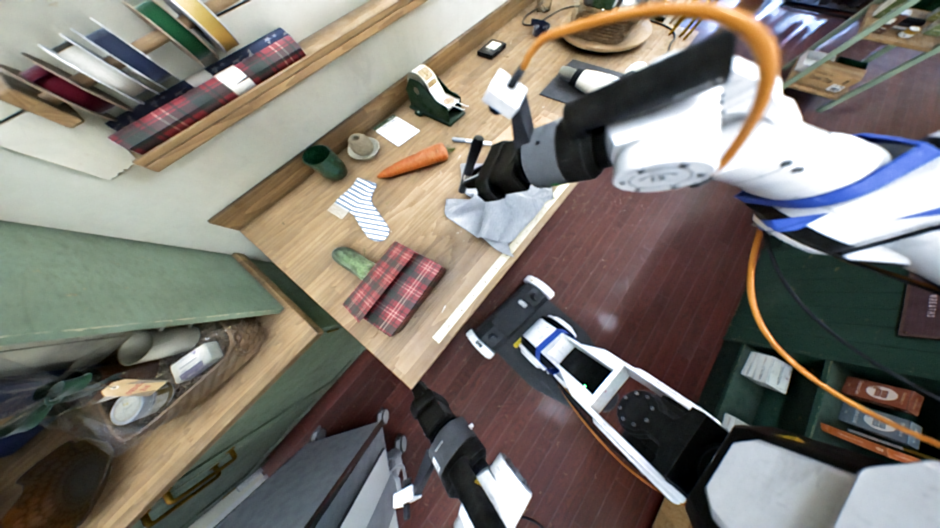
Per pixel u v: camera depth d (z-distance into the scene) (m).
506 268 0.507
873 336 0.774
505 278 1.367
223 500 0.927
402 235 0.556
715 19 0.096
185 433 0.473
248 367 0.515
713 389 1.058
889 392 0.701
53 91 0.256
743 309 1.187
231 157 0.491
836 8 2.147
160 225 0.472
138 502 0.434
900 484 0.157
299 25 0.426
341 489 0.720
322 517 0.630
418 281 0.440
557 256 1.399
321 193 0.623
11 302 0.251
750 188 0.210
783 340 0.965
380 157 0.660
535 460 1.033
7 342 0.232
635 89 0.142
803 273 1.074
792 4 2.245
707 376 1.113
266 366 0.514
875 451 0.641
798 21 2.136
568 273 1.354
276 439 0.977
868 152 0.169
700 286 1.277
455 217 0.558
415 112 0.710
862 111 1.679
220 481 0.759
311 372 0.763
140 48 0.288
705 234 1.393
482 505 0.270
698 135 0.141
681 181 0.169
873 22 1.392
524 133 0.219
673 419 0.339
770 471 0.212
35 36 0.259
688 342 1.175
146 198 0.429
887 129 1.604
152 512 0.524
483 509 0.267
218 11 0.317
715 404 1.012
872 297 0.838
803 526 0.177
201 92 0.336
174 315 0.359
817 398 0.781
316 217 0.593
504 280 1.362
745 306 1.189
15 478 0.462
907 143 0.175
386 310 0.422
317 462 0.862
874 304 0.822
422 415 0.396
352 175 0.641
